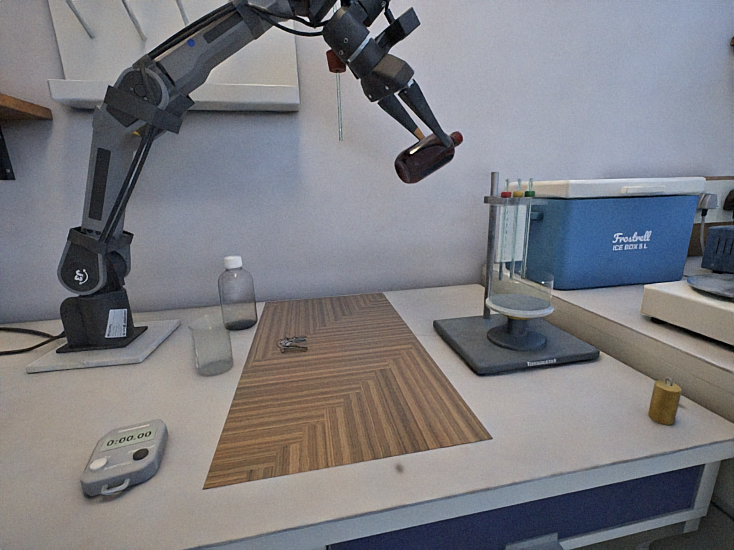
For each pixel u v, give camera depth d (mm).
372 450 337
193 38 478
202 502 286
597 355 490
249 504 283
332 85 727
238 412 400
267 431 367
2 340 620
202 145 707
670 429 355
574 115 849
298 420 384
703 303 430
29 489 304
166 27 639
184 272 760
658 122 898
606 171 903
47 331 656
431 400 413
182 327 657
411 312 703
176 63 482
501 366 462
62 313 541
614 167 905
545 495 309
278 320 677
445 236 859
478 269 900
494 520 331
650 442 339
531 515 339
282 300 801
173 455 338
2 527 270
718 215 841
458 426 367
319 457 330
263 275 795
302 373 481
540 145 850
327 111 738
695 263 836
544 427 363
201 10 643
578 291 648
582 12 792
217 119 701
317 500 285
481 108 800
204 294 780
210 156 715
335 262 821
